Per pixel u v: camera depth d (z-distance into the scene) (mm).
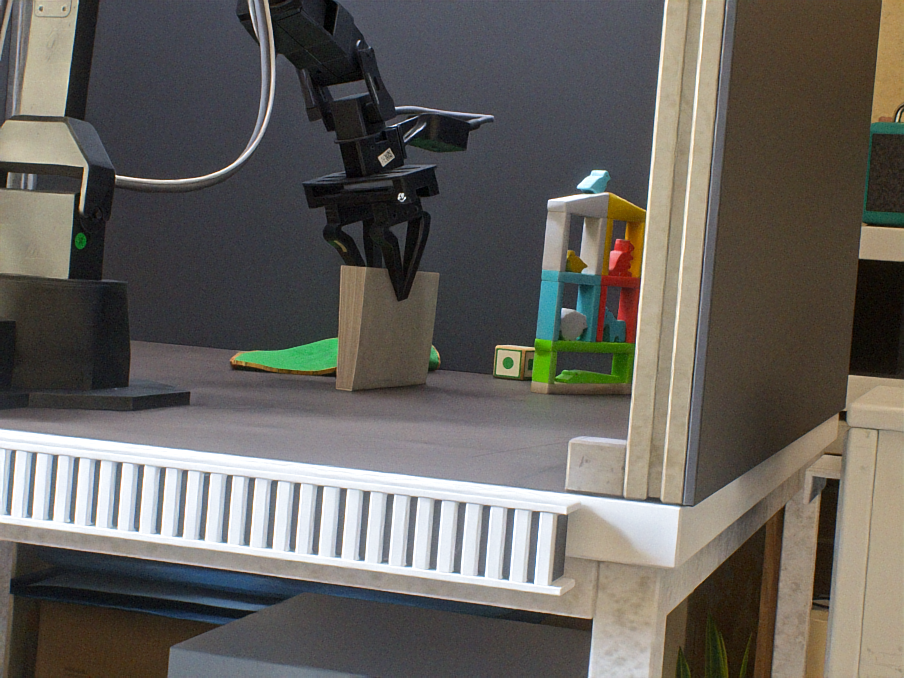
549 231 1617
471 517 850
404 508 861
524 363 1795
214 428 1051
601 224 1655
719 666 2178
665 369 859
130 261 1997
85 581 2433
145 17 1991
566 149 1846
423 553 858
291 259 1939
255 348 1952
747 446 1026
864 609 1017
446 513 854
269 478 881
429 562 860
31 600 2781
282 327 1942
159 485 903
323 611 1609
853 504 1012
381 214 1475
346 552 870
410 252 1503
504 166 1866
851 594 1013
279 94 1943
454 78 1883
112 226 2004
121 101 2000
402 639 1514
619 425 1316
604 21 1834
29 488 925
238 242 1958
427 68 1892
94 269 1177
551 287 1614
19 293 1129
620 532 859
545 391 1615
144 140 1992
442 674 1394
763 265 1026
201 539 897
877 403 1024
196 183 1280
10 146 1188
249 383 1453
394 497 863
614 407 1510
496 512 847
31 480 925
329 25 1449
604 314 1672
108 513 909
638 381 856
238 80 1957
